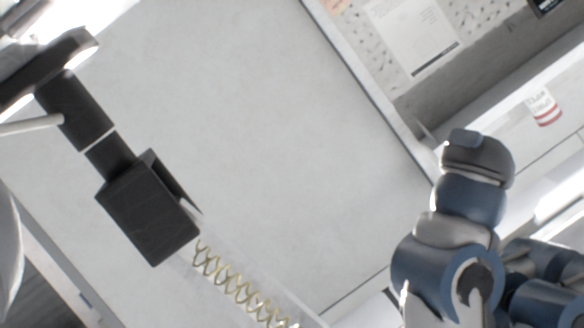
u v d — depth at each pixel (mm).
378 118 2807
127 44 2715
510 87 2624
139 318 2904
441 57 2729
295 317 452
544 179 5697
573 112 2838
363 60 2719
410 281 263
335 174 2838
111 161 425
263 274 447
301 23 2731
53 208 2810
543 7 2360
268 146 2806
